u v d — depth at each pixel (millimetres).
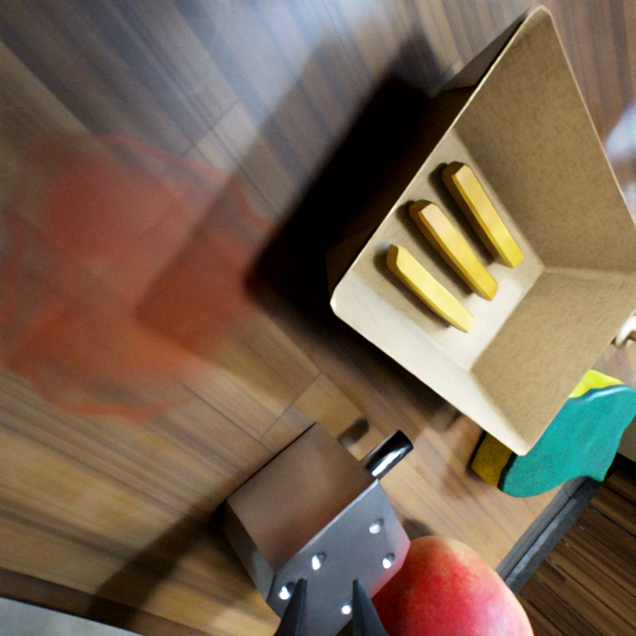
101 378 186
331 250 204
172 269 183
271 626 289
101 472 200
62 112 152
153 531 223
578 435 343
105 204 165
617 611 1988
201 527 236
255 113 179
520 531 410
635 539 2075
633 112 287
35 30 143
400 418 283
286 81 181
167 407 204
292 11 174
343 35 186
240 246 194
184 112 168
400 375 270
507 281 286
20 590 201
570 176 233
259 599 276
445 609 277
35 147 151
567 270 294
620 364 393
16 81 145
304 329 225
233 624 272
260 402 227
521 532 411
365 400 263
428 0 199
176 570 238
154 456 209
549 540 2244
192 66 164
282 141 188
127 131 161
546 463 334
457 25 209
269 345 218
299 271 212
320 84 188
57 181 156
